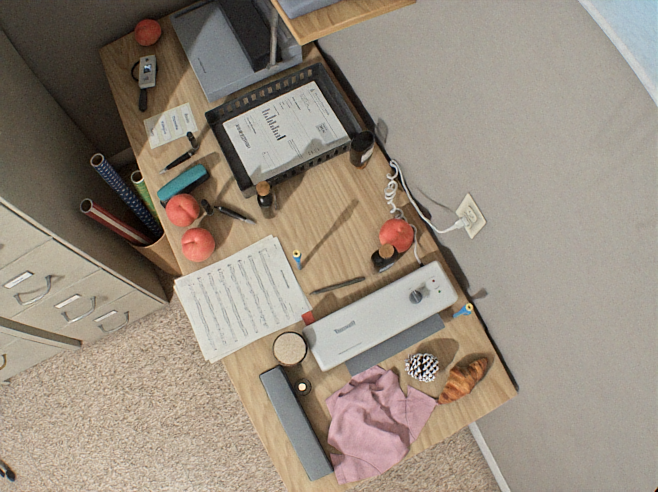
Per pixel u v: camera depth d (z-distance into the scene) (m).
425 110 1.036
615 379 0.751
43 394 1.936
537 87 0.645
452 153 1.013
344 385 1.226
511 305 1.068
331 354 1.173
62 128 1.551
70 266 1.297
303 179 1.372
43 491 1.805
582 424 0.937
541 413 1.145
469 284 1.263
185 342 2.005
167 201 1.349
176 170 1.383
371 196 1.357
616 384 0.752
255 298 1.284
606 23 0.432
